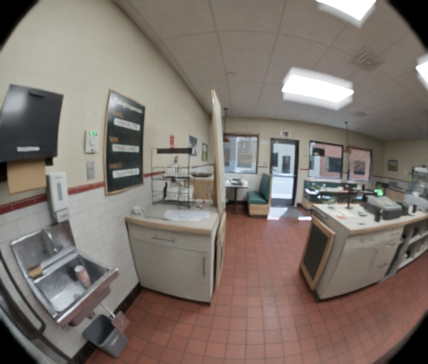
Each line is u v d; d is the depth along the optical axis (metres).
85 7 0.264
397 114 1.409
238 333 0.888
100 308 0.712
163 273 1.208
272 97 2.763
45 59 0.266
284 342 0.709
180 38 1.180
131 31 0.822
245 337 0.837
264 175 4.139
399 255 0.850
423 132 1.097
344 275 0.942
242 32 1.070
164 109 1.775
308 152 4.277
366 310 0.637
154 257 1.195
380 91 1.158
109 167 0.983
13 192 0.218
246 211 4.232
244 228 3.135
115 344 0.514
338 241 1.024
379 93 1.223
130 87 1.083
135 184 1.326
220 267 1.530
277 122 4.321
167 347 0.705
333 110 2.691
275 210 4.266
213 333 0.897
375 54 0.576
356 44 0.643
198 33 1.114
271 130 4.389
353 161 3.971
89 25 0.410
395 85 0.770
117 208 1.101
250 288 1.470
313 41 0.934
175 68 1.835
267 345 0.718
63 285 0.422
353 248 0.904
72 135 0.637
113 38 0.681
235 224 3.346
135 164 1.309
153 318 0.992
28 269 0.265
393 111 1.408
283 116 3.970
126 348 0.586
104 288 0.470
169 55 1.493
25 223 0.333
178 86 2.092
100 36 0.557
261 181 4.493
